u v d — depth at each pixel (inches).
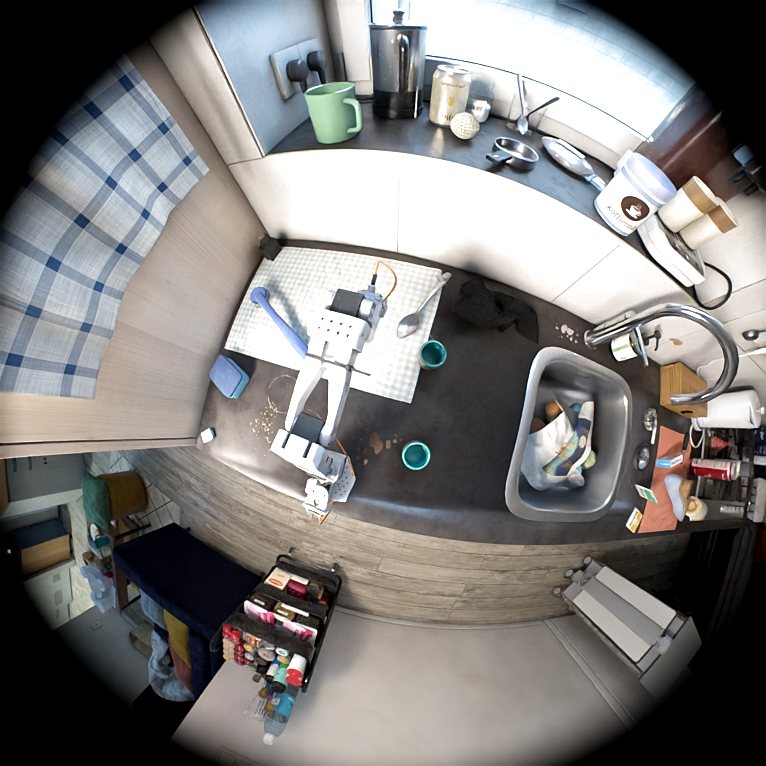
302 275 20.40
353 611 45.12
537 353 19.25
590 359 19.20
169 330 12.73
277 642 20.23
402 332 19.28
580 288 16.17
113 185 4.06
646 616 18.02
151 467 51.01
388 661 29.56
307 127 11.33
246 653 18.17
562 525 16.69
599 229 9.85
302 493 17.48
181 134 5.58
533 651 30.99
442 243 17.91
